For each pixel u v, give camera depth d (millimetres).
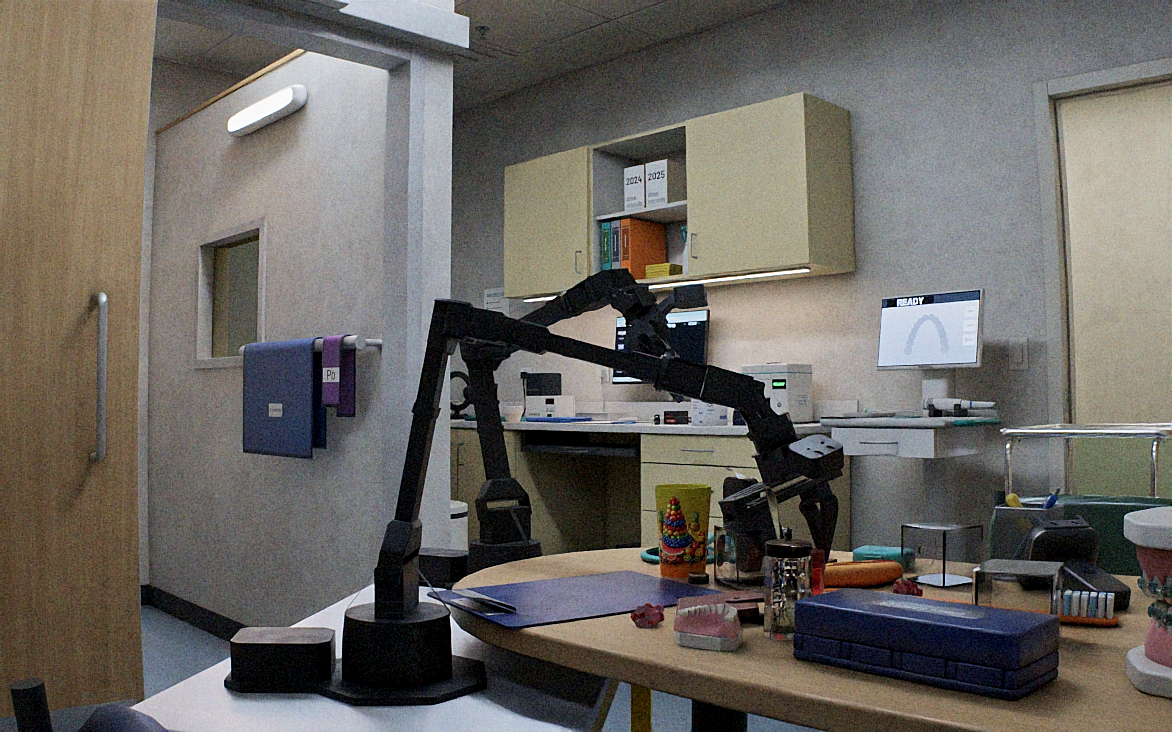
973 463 3489
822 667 880
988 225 3480
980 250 3501
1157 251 4264
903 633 825
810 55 4057
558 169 4634
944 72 3615
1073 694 748
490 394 1764
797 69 4102
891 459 3732
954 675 785
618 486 4717
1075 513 1637
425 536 2977
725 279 4030
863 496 3812
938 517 3340
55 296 2193
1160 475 4214
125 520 2285
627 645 981
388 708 1013
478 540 1721
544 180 4701
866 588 1250
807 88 4065
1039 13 3340
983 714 717
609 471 4763
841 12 3950
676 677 897
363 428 3202
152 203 4668
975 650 771
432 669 1082
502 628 1080
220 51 4657
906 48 3733
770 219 3767
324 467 3374
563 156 4613
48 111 2189
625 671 943
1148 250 4295
